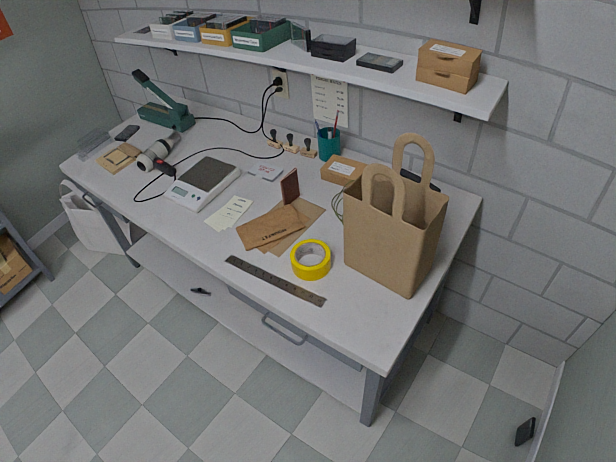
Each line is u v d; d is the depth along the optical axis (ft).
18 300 6.251
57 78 6.313
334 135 4.327
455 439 4.370
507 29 2.670
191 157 4.666
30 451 4.311
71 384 5.096
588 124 2.732
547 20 2.424
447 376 4.987
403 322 2.917
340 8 3.426
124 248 6.238
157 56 5.660
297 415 4.769
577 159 2.987
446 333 5.452
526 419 4.410
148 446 4.483
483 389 4.793
